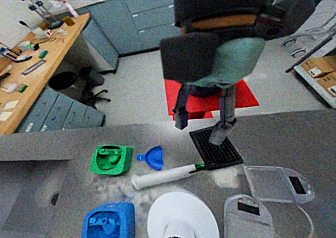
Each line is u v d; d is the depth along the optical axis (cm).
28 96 73.4
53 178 52.3
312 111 27.6
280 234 19.2
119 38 176.5
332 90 97.0
